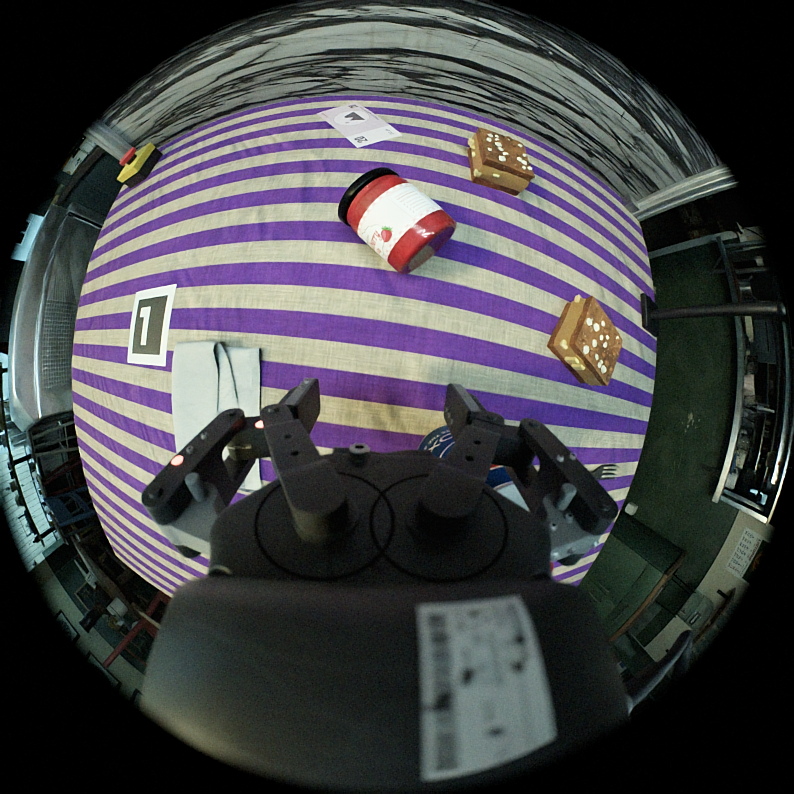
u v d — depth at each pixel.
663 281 0.776
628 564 0.585
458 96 0.145
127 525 0.210
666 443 0.794
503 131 0.182
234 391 0.199
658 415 0.896
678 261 0.584
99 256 0.145
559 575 0.279
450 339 0.216
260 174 0.174
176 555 0.223
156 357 0.191
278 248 0.192
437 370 0.218
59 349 0.155
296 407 0.099
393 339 0.212
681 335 0.697
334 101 0.158
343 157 0.181
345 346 0.210
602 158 0.146
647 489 0.864
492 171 0.167
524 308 0.217
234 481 0.076
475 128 0.181
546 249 0.211
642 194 0.155
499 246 0.207
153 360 0.191
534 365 0.225
